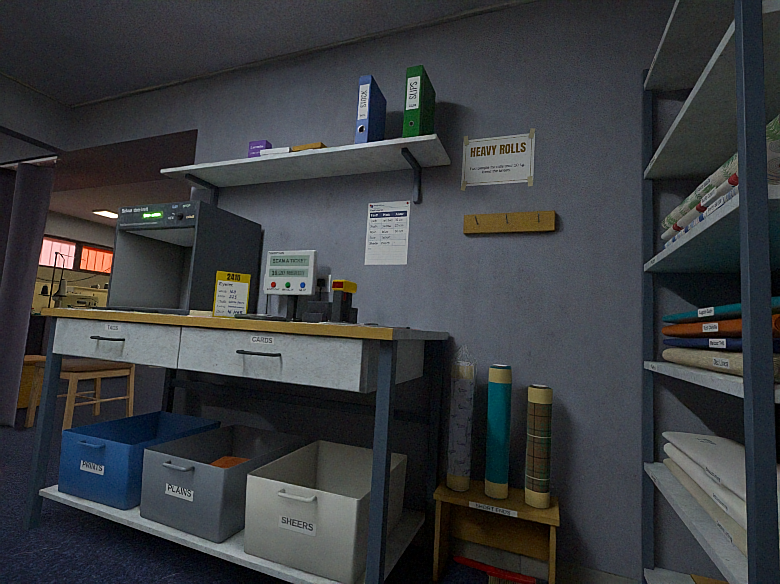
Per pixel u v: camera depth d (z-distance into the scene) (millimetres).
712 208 952
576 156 1583
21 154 3052
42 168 3032
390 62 1944
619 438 1424
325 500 1165
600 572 1392
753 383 655
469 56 1796
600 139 1557
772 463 635
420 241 1784
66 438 1597
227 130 2291
